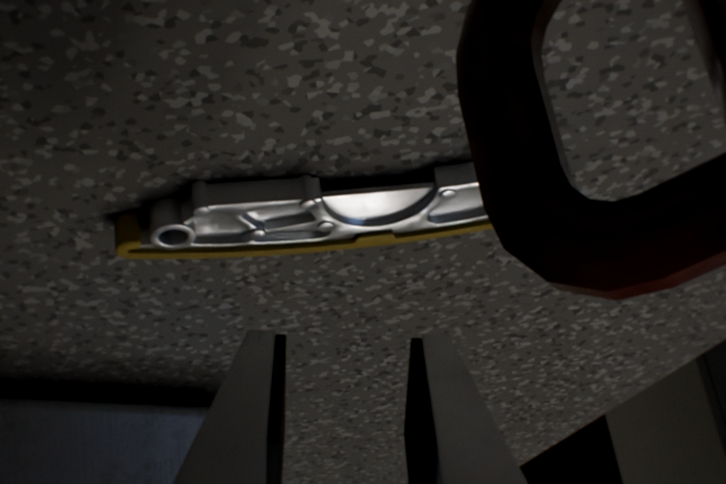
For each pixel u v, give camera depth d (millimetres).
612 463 2852
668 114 269
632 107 264
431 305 344
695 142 282
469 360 387
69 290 303
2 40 213
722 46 133
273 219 275
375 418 424
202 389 376
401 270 321
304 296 326
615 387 432
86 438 343
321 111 248
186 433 359
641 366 416
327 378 383
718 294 368
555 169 160
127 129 244
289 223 274
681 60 251
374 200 274
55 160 250
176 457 353
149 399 375
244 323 336
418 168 275
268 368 192
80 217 272
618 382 428
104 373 353
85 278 298
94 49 220
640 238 146
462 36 177
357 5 219
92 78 227
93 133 243
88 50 220
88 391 364
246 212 270
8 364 338
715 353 1896
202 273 305
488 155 164
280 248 280
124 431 350
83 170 255
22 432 335
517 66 168
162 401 373
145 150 252
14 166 250
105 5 209
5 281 294
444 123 259
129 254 272
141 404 359
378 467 477
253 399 183
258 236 274
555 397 432
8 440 332
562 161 162
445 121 259
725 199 142
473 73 171
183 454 355
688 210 144
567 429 469
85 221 274
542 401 434
